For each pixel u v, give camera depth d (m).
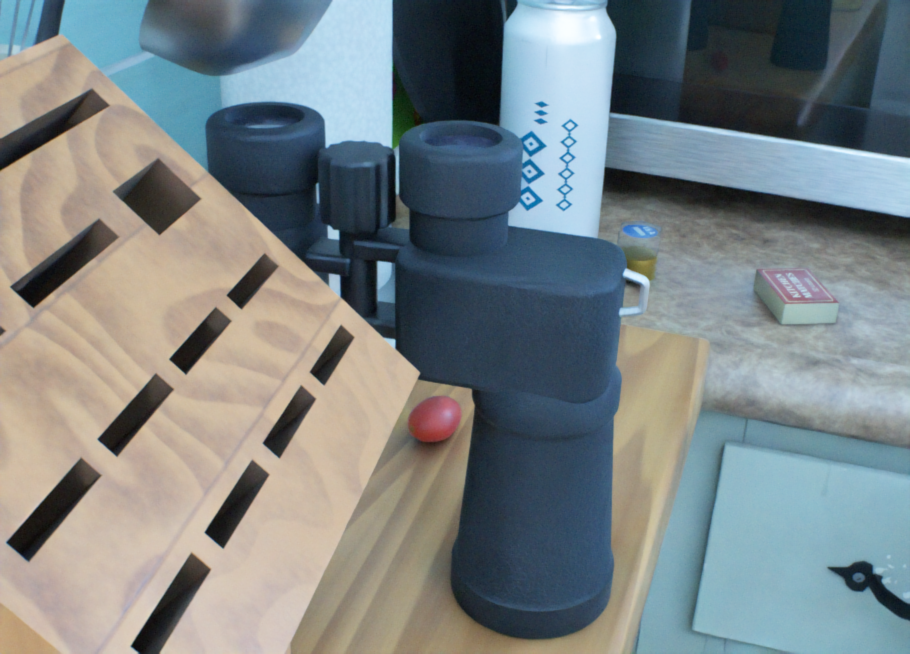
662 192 0.848
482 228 0.344
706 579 0.696
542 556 0.373
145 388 0.188
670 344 0.587
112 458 0.167
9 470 0.152
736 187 0.777
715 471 0.674
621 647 0.391
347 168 0.341
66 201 0.195
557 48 0.622
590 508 0.372
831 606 0.675
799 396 0.603
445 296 0.343
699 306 0.674
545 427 0.351
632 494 0.467
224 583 0.169
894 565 0.649
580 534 0.374
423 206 0.338
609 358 0.349
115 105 0.224
